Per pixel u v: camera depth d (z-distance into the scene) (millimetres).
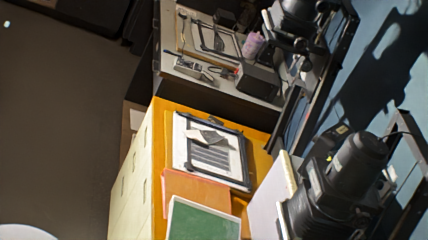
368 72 2702
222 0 3818
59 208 3301
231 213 2651
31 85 4035
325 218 1803
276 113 3282
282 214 1909
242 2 3836
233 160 2911
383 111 2501
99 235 3274
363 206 1783
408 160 2248
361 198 1793
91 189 3522
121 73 4617
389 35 2628
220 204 2626
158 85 3148
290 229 1869
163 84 3133
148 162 2801
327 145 2357
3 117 3673
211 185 2681
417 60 2381
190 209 2484
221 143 2980
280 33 2497
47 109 3913
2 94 3835
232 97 3206
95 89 4312
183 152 2794
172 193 2551
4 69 4043
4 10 4611
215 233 2457
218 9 3787
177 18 3569
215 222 2495
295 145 2737
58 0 4665
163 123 2961
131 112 4055
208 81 3204
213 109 3238
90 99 4195
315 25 2511
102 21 4793
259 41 3484
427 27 2381
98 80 4415
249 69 3258
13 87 3937
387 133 1919
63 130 3821
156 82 3216
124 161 3321
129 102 4144
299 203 1879
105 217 3397
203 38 3475
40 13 4799
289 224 1886
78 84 4272
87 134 3891
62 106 4004
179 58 3193
